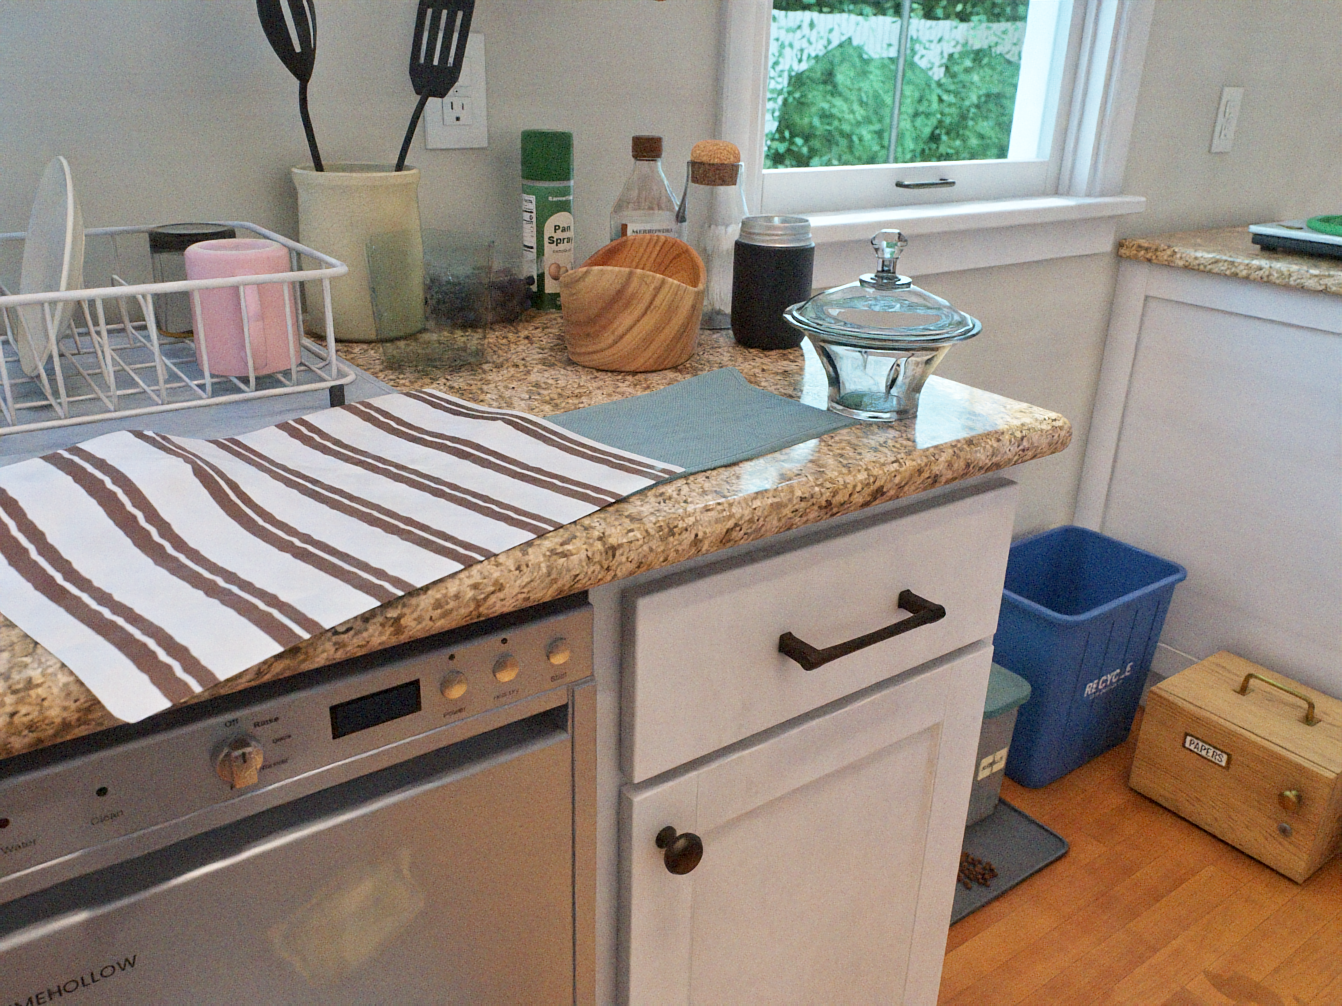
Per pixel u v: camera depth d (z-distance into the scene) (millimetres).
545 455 774
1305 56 2170
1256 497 1908
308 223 1029
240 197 1079
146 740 540
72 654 511
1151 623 1951
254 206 1089
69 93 967
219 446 752
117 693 492
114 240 965
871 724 911
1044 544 2085
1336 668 1858
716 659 771
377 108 1130
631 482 731
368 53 1107
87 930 553
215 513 650
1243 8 1991
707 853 847
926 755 992
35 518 616
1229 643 2003
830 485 764
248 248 852
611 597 720
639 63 1293
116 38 975
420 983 700
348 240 1021
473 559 619
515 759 686
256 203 1089
